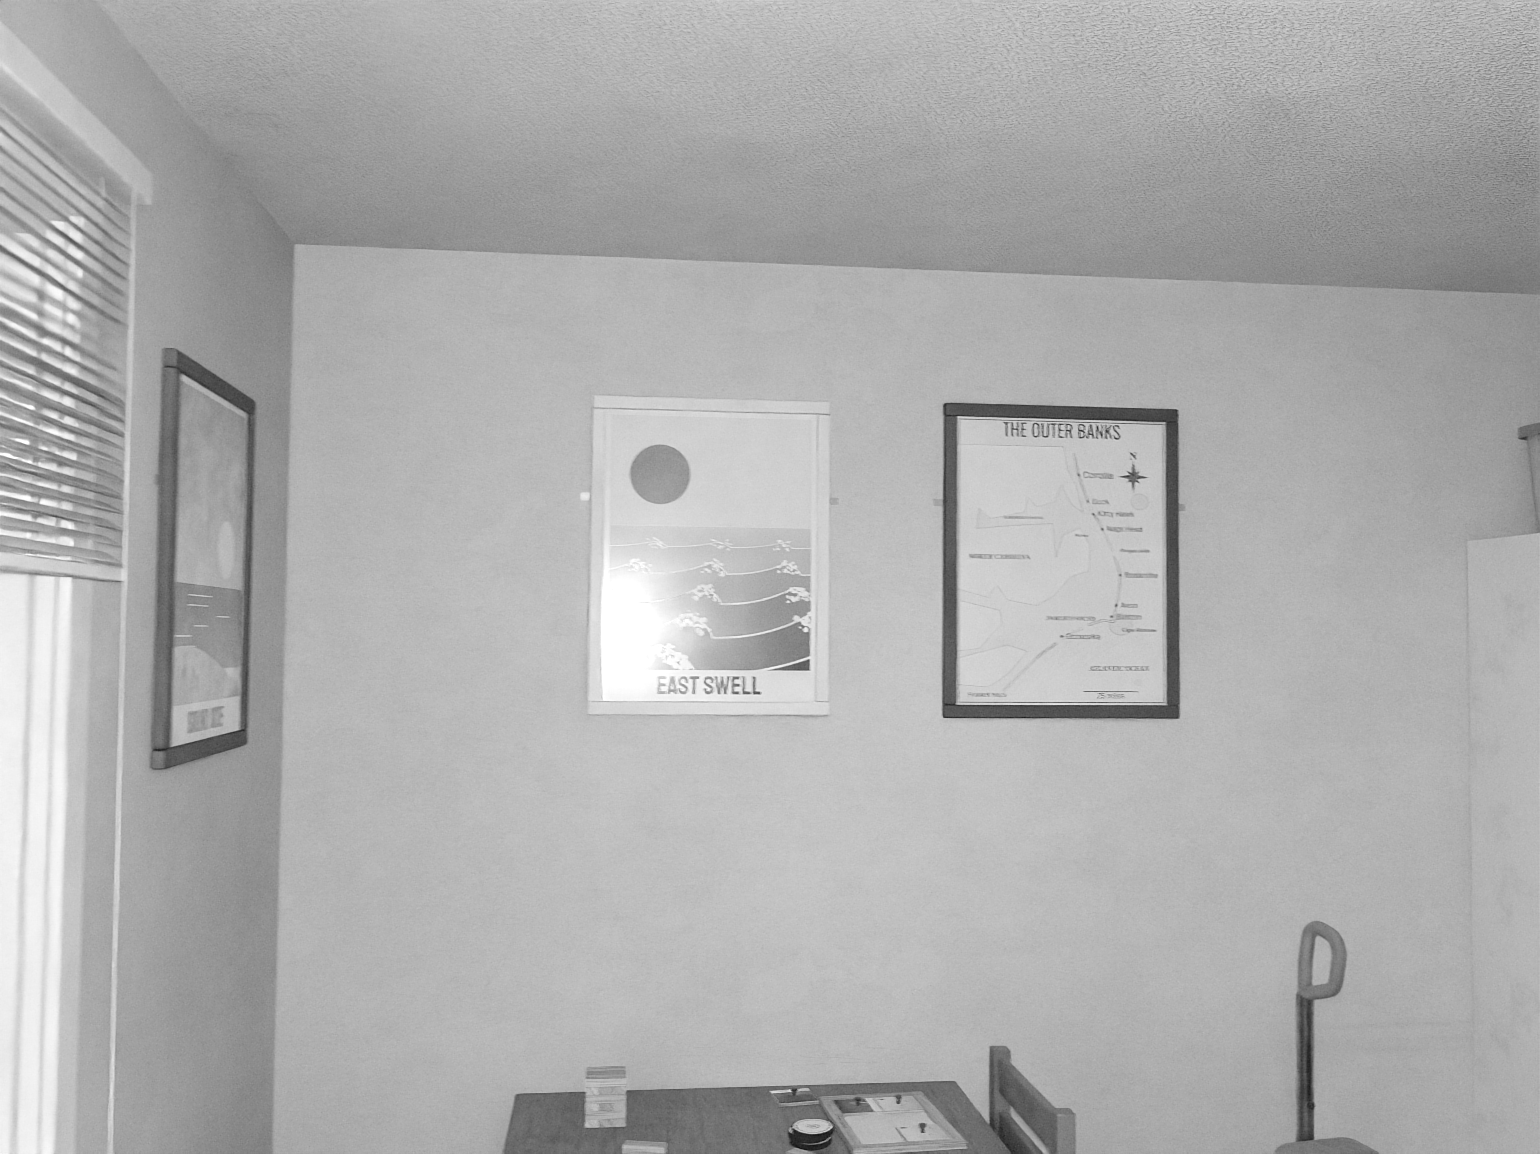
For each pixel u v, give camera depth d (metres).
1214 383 3.060
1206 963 3.002
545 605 2.868
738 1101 2.758
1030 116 2.112
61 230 1.502
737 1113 2.689
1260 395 3.071
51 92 1.423
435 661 2.837
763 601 2.909
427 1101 2.798
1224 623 3.039
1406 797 3.072
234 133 2.213
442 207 2.586
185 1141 2.187
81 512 1.683
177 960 2.134
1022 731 2.976
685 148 2.263
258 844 2.615
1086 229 2.690
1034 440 2.993
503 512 2.866
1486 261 2.891
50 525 1.535
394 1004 2.799
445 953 2.815
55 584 1.648
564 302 2.899
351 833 2.803
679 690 2.880
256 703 2.586
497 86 2.014
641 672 2.872
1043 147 2.244
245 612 2.431
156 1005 2.038
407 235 2.770
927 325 2.989
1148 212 2.580
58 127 1.469
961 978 2.937
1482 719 3.047
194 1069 2.230
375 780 2.813
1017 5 1.743
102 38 1.773
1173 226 2.665
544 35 1.842
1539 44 1.843
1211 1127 2.988
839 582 2.942
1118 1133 2.963
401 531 2.840
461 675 2.842
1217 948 3.006
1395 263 2.912
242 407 2.389
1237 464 3.058
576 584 2.877
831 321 2.964
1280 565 3.060
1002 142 2.223
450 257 2.875
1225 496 3.052
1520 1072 2.904
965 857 2.949
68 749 1.653
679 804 2.883
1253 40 1.838
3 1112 1.591
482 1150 2.807
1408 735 3.079
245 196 2.462
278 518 2.736
